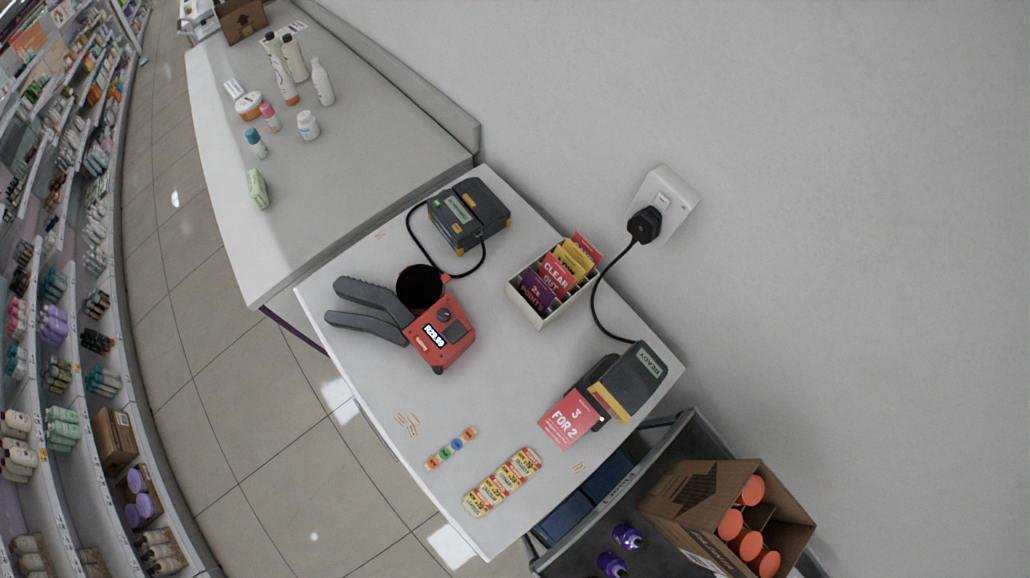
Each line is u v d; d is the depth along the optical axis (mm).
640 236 515
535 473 566
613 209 624
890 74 159
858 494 397
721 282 505
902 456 291
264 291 687
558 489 556
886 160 207
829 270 330
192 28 1398
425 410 600
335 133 886
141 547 712
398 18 763
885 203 228
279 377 1434
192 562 857
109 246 1429
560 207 757
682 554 528
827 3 171
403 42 826
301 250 733
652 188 474
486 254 732
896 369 279
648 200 494
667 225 491
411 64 872
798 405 473
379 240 731
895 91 163
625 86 438
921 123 154
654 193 476
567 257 647
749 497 372
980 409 153
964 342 174
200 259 1642
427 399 608
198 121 920
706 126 378
